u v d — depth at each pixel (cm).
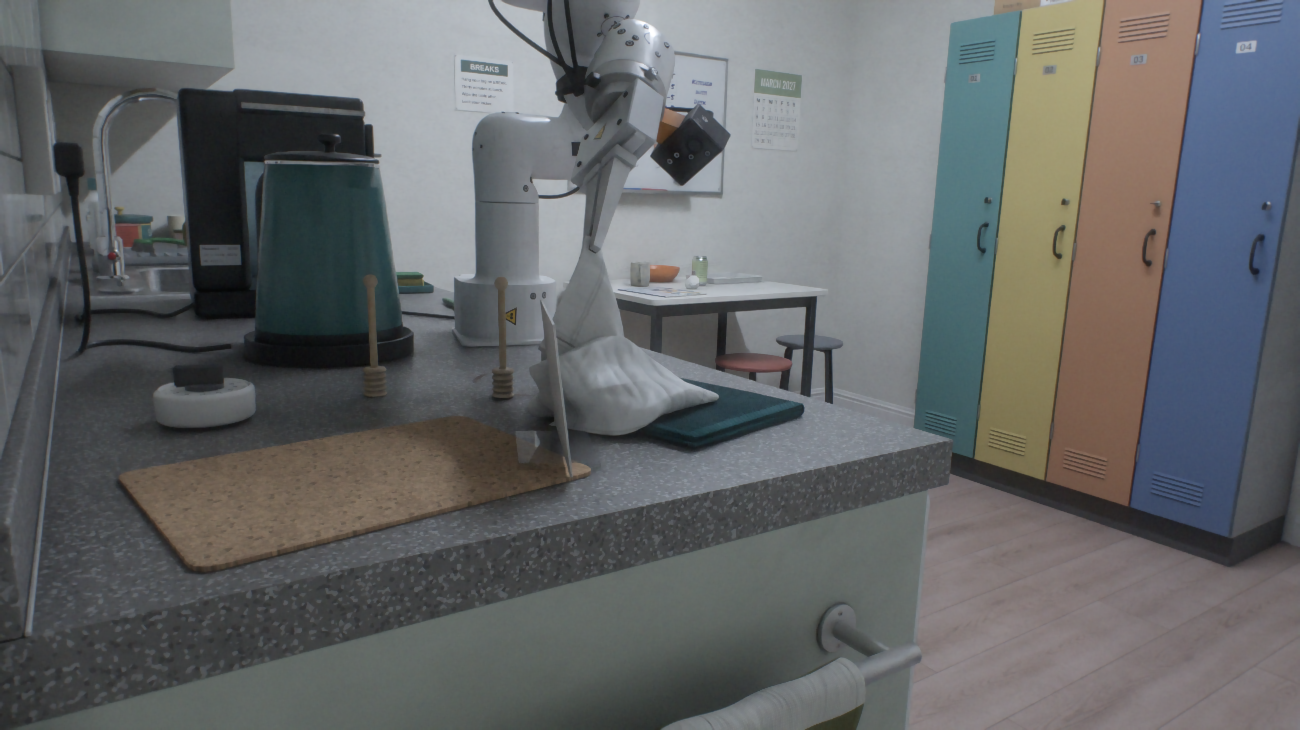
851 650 65.0
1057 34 291.2
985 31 314.0
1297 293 256.1
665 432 64.2
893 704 69.4
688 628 55.0
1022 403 314.4
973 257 326.4
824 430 69.1
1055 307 300.4
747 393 76.3
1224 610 235.3
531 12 326.7
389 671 43.6
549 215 346.3
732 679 58.1
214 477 53.0
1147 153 270.2
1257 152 245.1
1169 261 267.5
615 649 51.8
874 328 428.8
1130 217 276.3
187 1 200.9
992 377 324.0
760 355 352.2
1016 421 317.1
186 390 65.4
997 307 319.6
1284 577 257.9
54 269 129.4
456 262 327.6
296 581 40.1
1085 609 233.6
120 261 158.3
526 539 46.9
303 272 87.0
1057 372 302.1
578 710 51.1
